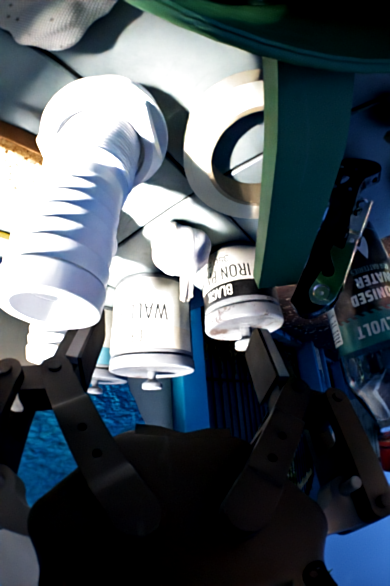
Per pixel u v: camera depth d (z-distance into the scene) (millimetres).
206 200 177
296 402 85
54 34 61
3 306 66
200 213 222
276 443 63
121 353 261
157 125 117
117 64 101
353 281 180
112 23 78
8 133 110
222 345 1331
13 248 61
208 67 110
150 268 297
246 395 1425
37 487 280
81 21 62
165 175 180
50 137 100
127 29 83
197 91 123
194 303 400
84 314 83
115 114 102
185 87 120
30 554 193
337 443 74
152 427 68
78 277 66
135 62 102
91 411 60
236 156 170
